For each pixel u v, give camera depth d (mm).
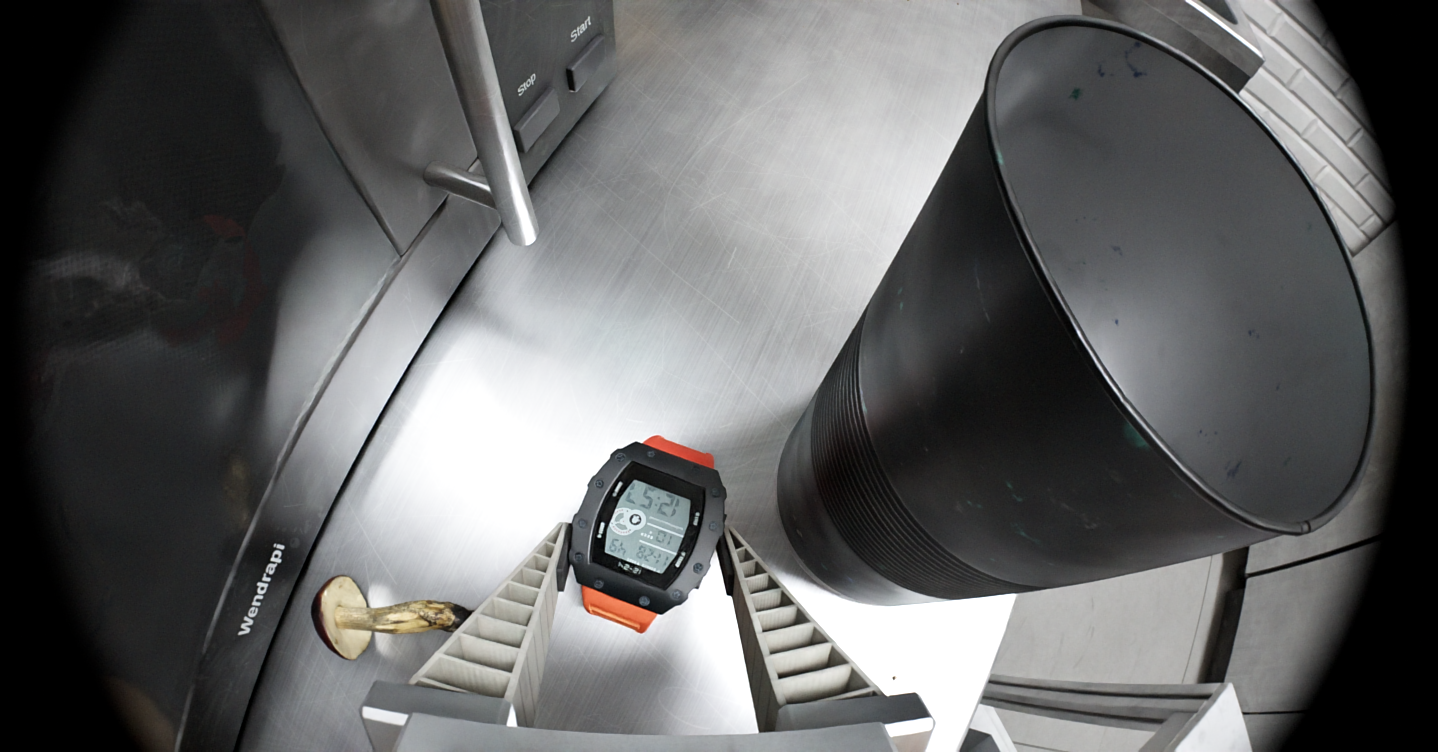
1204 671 992
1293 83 719
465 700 94
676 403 267
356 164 170
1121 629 1049
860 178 322
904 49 374
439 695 94
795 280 294
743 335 282
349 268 216
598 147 321
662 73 348
